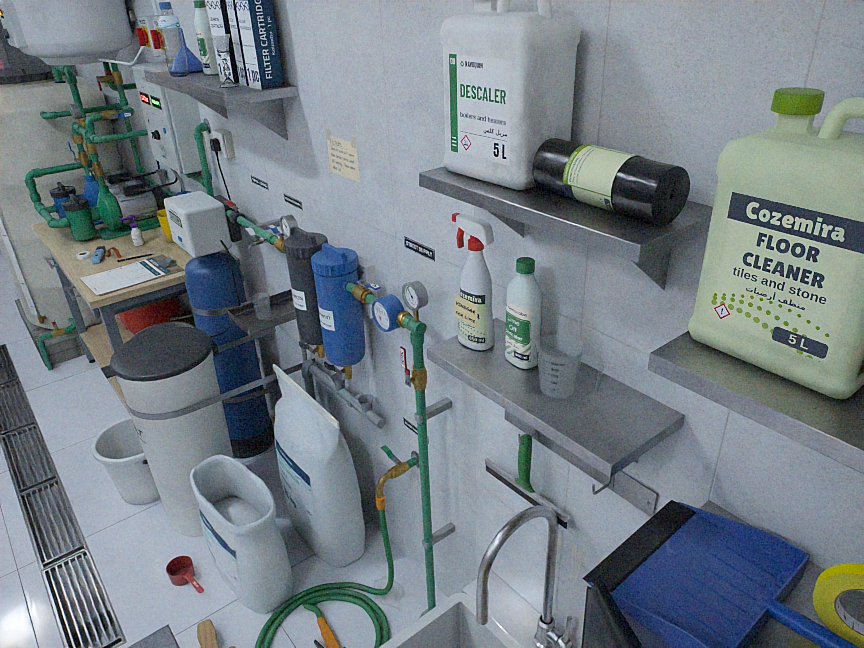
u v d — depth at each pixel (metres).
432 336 1.634
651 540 1.019
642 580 0.956
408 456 1.974
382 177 1.576
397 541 2.269
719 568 0.970
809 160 0.617
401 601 2.079
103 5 2.487
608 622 0.846
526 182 0.996
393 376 1.878
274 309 2.160
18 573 2.232
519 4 1.072
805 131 0.660
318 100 1.699
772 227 0.664
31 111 2.994
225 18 1.774
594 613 0.861
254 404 2.631
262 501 2.073
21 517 2.465
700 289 0.756
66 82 3.169
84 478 2.646
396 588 2.123
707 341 0.769
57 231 2.980
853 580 0.820
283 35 1.733
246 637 1.986
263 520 1.899
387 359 1.873
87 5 2.441
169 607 2.090
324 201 1.860
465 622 1.724
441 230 1.455
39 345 3.308
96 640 2.146
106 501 2.525
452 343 1.311
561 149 0.944
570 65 0.972
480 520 1.749
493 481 1.631
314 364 2.248
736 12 0.808
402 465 1.886
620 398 1.127
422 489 1.732
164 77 1.966
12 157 3.050
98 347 3.205
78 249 2.771
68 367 3.410
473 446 1.652
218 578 2.184
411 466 1.905
